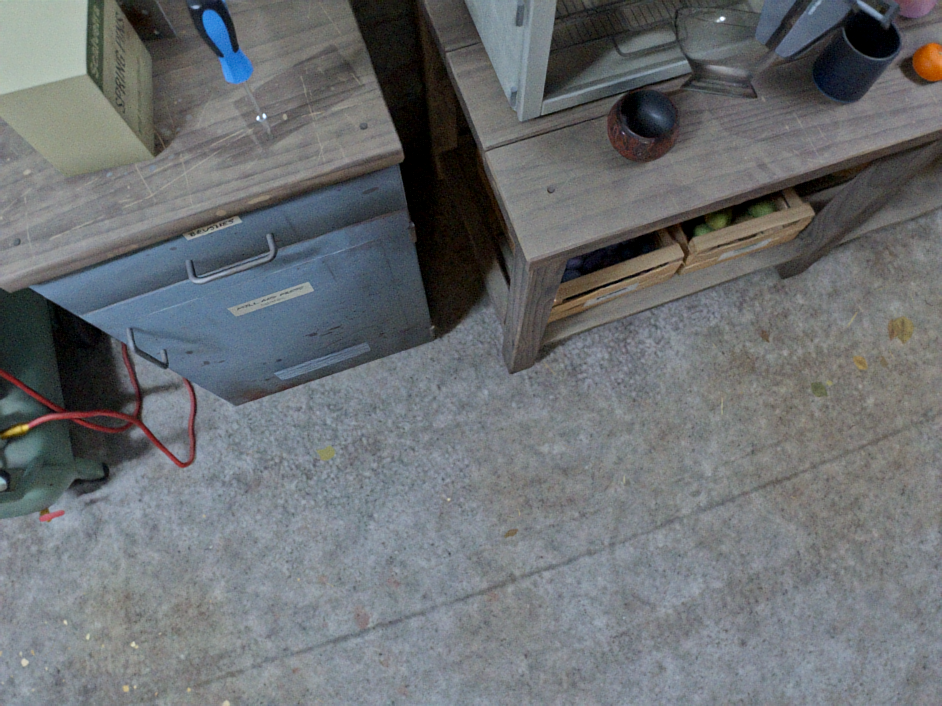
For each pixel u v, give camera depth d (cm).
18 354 133.8
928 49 86.7
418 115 161.6
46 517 139.1
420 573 148.3
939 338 161.3
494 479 153.8
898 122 87.5
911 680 139.5
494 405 158.5
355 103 79.7
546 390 159.3
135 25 80.3
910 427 155.3
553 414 157.7
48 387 137.4
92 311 91.7
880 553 147.5
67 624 145.4
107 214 76.2
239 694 141.4
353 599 146.9
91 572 148.7
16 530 151.3
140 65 77.9
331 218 90.4
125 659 143.4
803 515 150.3
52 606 146.5
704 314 163.9
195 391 160.3
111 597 147.2
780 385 158.8
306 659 143.4
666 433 156.1
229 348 120.0
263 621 145.7
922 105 88.2
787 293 165.1
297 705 140.7
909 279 165.8
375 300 122.3
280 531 151.1
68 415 124.9
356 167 78.5
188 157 78.0
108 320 95.0
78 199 76.8
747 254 152.0
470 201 158.7
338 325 127.7
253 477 154.5
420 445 156.1
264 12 83.7
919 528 148.8
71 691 141.3
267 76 81.0
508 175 85.7
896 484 151.7
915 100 88.5
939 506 150.0
